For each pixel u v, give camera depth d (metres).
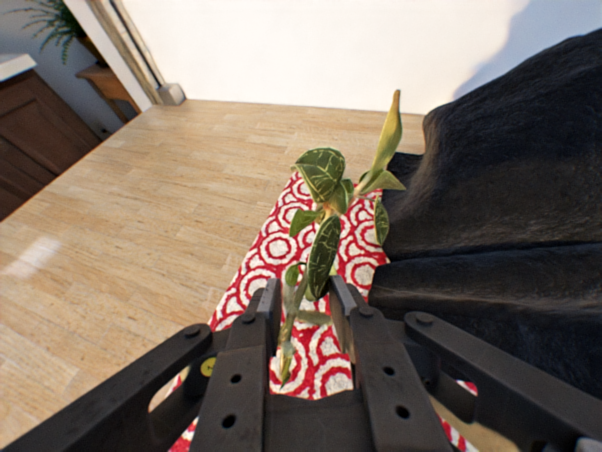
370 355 0.050
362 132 0.360
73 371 0.192
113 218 0.299
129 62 0.425
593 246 0.138
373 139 0.347
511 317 0.171
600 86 0.123
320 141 0.357
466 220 0.163
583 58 0.132
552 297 0.140
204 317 0.209
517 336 0.166
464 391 0.064
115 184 0.343
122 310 0.221
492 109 0.167
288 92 0.417
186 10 0.353
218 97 0.474
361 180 0.157
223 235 0.264
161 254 0.257
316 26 0.319
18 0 0.986
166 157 0.372
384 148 0.130
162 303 0.222
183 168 0.349
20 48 1.029
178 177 0.337
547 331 0.167
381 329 0.067
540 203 0.140
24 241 0.290
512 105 0.156
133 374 0.054
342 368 0.172
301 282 0.118
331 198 0.106
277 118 0.412
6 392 0.187
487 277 0.154
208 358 0.067
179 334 0.069
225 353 0.053
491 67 0.297
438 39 0.290
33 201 0.338
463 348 0.057
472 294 0.159
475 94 0.186
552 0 0.233
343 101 0.399
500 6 0.249
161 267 0.246
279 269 0.227
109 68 1.100
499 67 0.294
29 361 0.200
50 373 0.193
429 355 0.065
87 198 0.329
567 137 0.133
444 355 0.058
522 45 0.270
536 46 0.266
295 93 0.414
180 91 0.481
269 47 0.362
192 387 0.066
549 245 0.158
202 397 0.067
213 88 0.459
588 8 0.230
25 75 0.829
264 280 0.221
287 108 0.431
